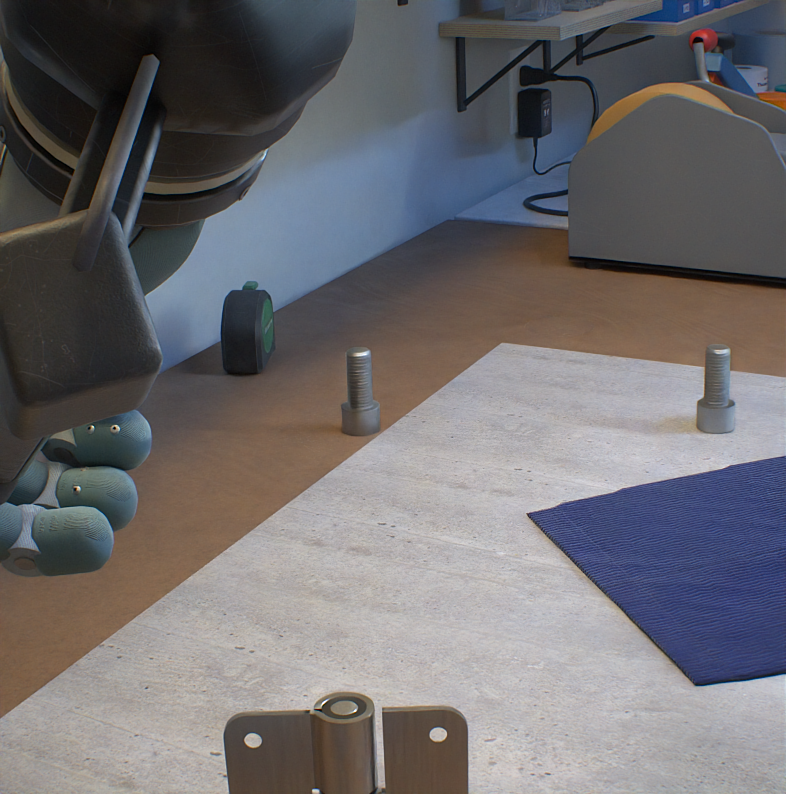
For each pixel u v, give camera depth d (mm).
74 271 209
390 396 1281
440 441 1175
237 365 1342
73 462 428
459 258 1697
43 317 206
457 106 1902
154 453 1178
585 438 1170
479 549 993
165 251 317
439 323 1470
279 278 1564
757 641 855
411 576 960
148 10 250
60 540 399
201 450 1181
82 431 421
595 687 823
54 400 205
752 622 877
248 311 1336
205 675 850
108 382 208
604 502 1048
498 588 940
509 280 1606
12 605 941
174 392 1310
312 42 281
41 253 209
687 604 902
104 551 403
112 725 801
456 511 1051
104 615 926
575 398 1255
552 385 1286
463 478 1105
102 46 259
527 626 892
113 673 854
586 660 851
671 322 1451
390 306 1530
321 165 1612
